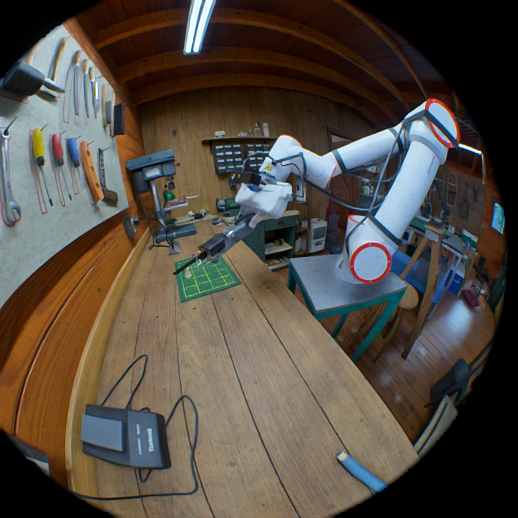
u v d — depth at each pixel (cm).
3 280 8.0
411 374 41.9
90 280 39.3
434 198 96.8
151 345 36.2
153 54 44.6
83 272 36.5
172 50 46.1
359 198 250.0
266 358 30.4
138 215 104.4
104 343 33.9
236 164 165.7
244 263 67.7
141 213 112.7
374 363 71.3
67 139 23.5
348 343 97.5
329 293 43.5
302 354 29.2
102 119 41.9
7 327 7.2
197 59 56.0
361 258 30.1
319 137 180.8
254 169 179.9
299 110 156.3
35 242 16.9
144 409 20.2
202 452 13.1
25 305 13.2
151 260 82.4
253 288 52.8
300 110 156.7
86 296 35.3
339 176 266.2
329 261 58.6
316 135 178.6
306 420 16.0
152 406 21.3
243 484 6.5
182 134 147.4
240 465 10.4
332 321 122.7
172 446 13.8
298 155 31.7
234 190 192.5
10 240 10.2
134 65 46.2
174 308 48.7
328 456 7.6
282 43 43.4
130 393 23.3
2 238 8.3
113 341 36.7
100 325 35.4
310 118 164.4
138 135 117.8
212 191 186.5
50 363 14.0
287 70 86.6
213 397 23.8
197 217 162.3
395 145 20.4
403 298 55.3
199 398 23.7
